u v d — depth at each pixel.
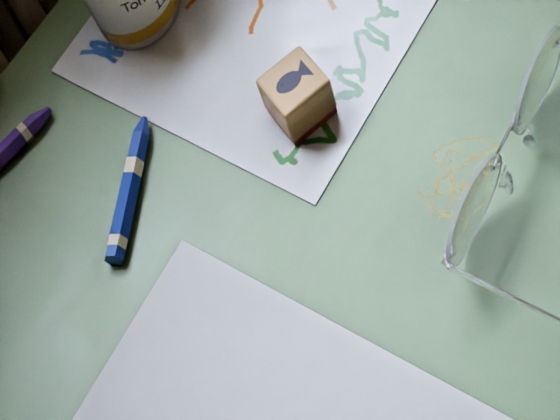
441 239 0.503
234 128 0.569
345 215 0.524
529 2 0.559
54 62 0.633
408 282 0.497
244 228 0.537
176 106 0.588
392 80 0.558
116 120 0.597
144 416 0.498
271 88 0.542
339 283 0.506
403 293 0.494
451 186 0.516
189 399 0.496
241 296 0.516
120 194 0.556
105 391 0.510
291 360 0.492
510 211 0.501
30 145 0.605
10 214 0.583
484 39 0.555
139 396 0.504
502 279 0.484
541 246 0.487
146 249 0.547
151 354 0.513
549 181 0.503
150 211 0.558
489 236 0.497
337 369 0.483
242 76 0.586
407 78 0.556
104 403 0.507
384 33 0.574
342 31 0.583
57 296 0.547
